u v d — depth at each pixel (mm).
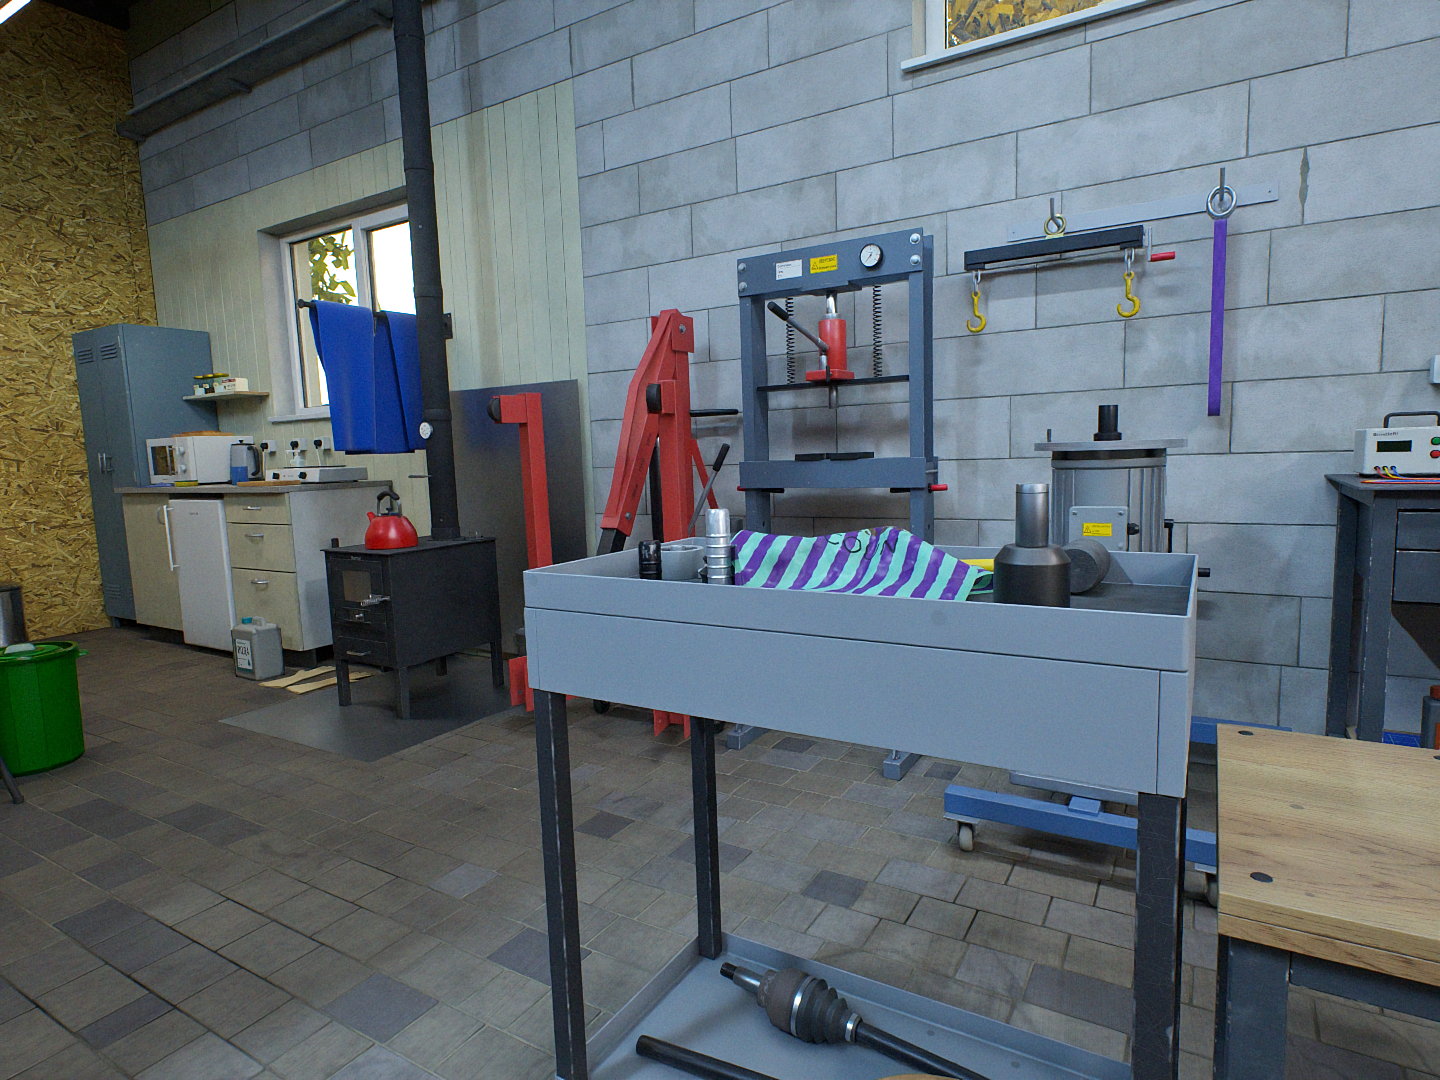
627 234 3256
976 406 2627
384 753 2711
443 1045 1355
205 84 4441
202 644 4229
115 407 4645
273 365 4657
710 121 3005
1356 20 2036
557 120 3373
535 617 981
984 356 2596
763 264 2600
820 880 1830
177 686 3635
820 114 2785
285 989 1513
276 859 2010
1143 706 643
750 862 1921
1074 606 858
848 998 1242
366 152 4004
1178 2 2222
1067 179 2414
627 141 3204
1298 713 2269
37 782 2564
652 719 2970
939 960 1533
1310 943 608
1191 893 1728
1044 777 1933
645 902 1763
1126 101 2313
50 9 4707
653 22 3081
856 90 2710
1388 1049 1277
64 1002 1497
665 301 3198
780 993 1155
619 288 3307
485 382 3764
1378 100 2032
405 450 3715
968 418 2644
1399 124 2016
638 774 2469
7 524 4611
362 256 4271
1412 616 2114
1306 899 621
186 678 3767
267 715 3165
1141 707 643
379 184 3982
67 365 4829
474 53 3565
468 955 1597
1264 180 2170
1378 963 587
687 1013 1221
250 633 3644
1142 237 2264
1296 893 629
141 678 3793
